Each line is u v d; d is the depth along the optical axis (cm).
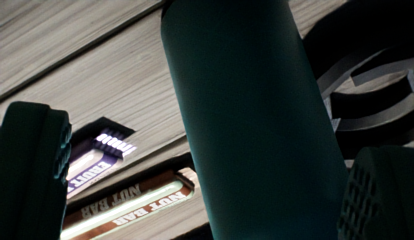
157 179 64.8
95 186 65.7
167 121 60.4
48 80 53.6
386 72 54.9
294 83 45.9
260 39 46.8
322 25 55.5
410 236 14.3
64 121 15.8
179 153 64.3
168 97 58.1
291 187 42.4
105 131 59.7
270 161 43.2
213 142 45.1
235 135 44.4
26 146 14.8
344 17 55.4
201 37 47.5
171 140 62.6
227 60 46.3
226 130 44.8
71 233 67.0
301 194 42.3
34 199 13.8
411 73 62.0
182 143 63.4
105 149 59.3
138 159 64.5
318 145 44.2
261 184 42.8
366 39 54.4
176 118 60.4
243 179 43.3
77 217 66.4
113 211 65.8
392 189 15.3
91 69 53.7
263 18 47.7
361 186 16.5
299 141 43.8
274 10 48.5
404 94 62.8
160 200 65.9
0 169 14.3
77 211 66.6
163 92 57.5
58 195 14.1
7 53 50.5
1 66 51.4
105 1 48.9
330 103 59.4
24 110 15.6
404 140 64.1
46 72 53.4
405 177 15.5
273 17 48.1
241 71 45.8
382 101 63.7
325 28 55.9
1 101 54.5
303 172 42.9
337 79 54.8
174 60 49.0
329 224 42.3
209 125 45.6
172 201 66.5
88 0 48.5
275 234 42.0
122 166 63.9
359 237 16.2
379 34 54.4
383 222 14.6
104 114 58.0
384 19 56.5
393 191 15.2
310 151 43.7
